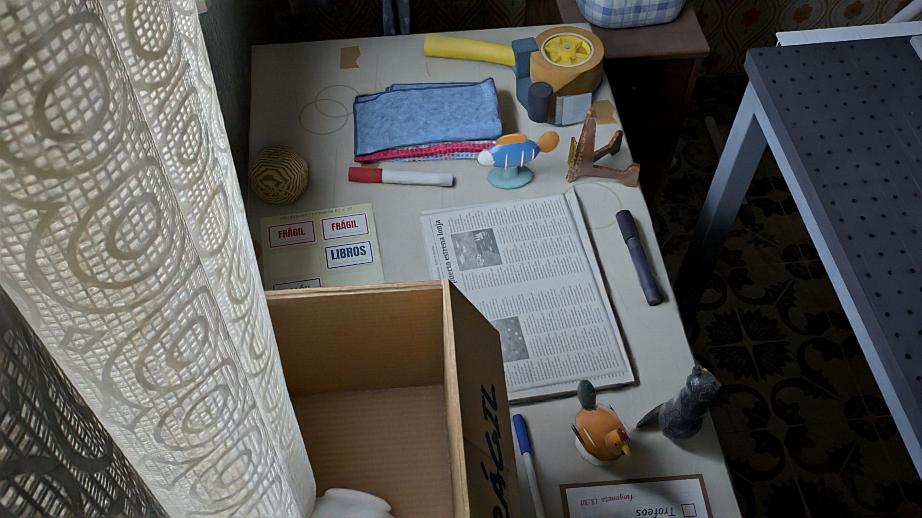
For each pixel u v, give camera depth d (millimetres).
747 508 1728
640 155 1842
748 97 1219
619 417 975
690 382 948
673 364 1070
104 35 207
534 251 1152
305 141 1276
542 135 1183
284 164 1162
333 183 1231
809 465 1781
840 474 1770
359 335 826
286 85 1343
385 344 843
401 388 916
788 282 2040
